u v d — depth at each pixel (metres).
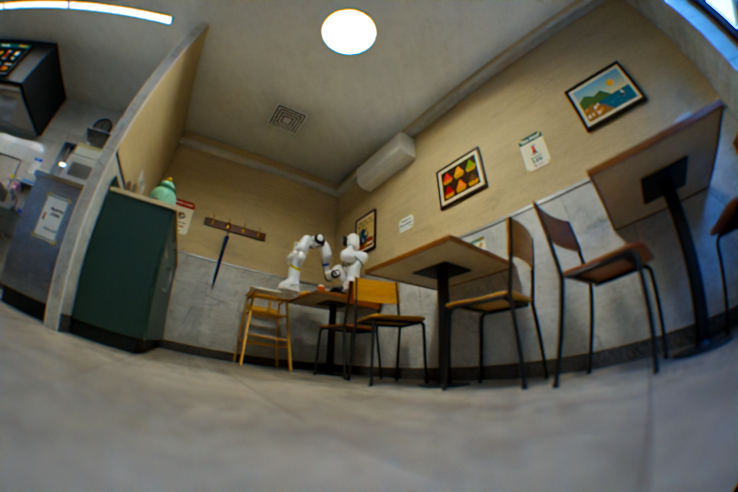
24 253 0.876
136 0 1.431
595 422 0.298
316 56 2.399
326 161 3.965
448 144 2.552
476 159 2.188
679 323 0.659
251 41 2.186
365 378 2.268
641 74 0.911
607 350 0.998
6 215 1.352
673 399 0.204
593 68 1.261
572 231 1.193
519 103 1.878
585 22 1.255
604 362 0.990
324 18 2.000
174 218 1.591
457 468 0.272
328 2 1.845
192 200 3.115
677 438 0.099
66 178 1.191
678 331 0.649
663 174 0.625
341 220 4.094
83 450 0.135
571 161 1.440
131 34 1.773
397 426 0.545
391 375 2.403
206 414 0.462
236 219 3.378
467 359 1.812
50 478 0.063
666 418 0.162
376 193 3.465
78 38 1.510
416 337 2.305
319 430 0.490
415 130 2.983
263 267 3.390
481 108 2.250
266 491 0.202
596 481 0.128
